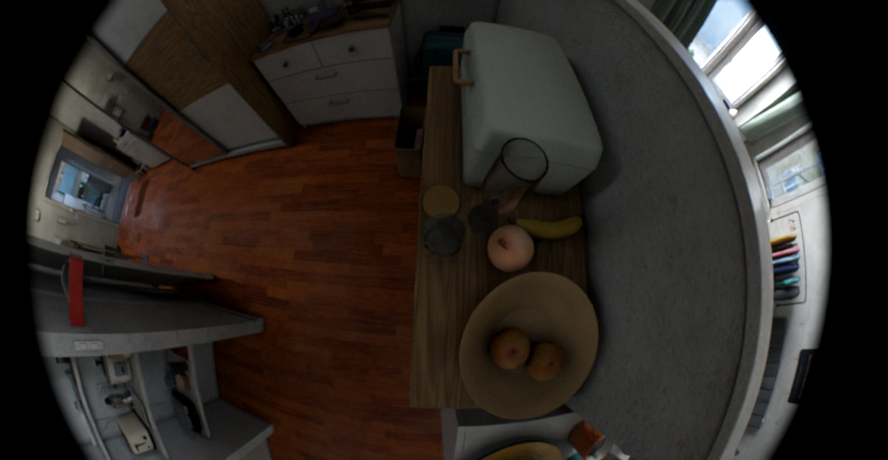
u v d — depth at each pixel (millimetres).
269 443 1077
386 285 1292
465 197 427
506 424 382
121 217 1546
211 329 793
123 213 1557
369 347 1231
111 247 1258
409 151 1112
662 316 199
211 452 544
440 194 415
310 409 1152
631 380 228
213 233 1384
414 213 1363
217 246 1363
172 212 1453
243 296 1291
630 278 280
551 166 315
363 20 737
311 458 1069
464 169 406
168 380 625
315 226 1364
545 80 287
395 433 1125
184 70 503
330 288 1294
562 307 360
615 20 183
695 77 88
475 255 408
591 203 400
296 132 1504
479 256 407
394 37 876
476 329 354
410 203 1374
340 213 1374
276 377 1190
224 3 371
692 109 119
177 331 567
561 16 340
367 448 1101
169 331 519
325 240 1346
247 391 1161
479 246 411
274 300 1285
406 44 1181
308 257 1330
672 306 184
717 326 102
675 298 180
